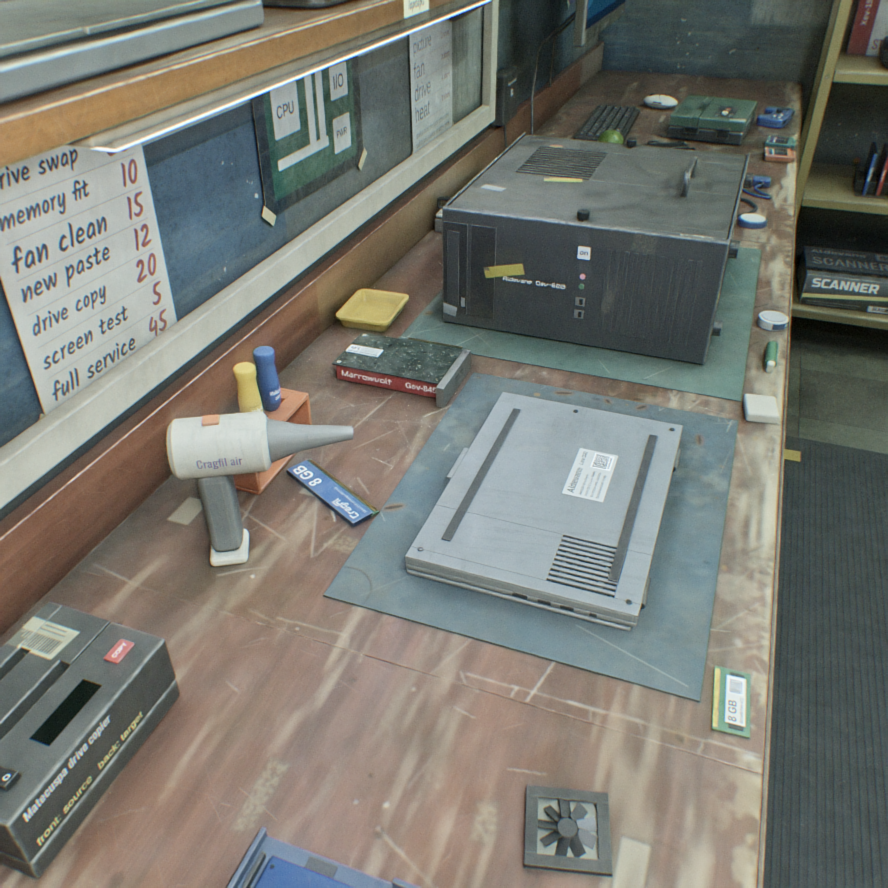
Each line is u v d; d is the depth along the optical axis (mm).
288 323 1142
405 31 803
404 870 576
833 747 1497
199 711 685
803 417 2406
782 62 2688
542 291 1178
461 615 770
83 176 763
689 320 1122
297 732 668
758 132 2189
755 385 1115
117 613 776
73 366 799
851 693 1597
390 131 1389
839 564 1893
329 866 562
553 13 2225
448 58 1561
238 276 1044
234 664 726
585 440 963
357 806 615
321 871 560
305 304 1177
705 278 1084
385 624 764
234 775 637
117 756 629
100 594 797
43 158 716
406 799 620
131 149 815
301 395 981
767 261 1468
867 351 2734
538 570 785
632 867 577
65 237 757
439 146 1553
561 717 679
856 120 2705
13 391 740
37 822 555
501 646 742
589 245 1115
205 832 599
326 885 547
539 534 827
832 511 2049
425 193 1533
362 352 1137
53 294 757
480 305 1225
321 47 607
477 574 781
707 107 2161
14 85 381
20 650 652
